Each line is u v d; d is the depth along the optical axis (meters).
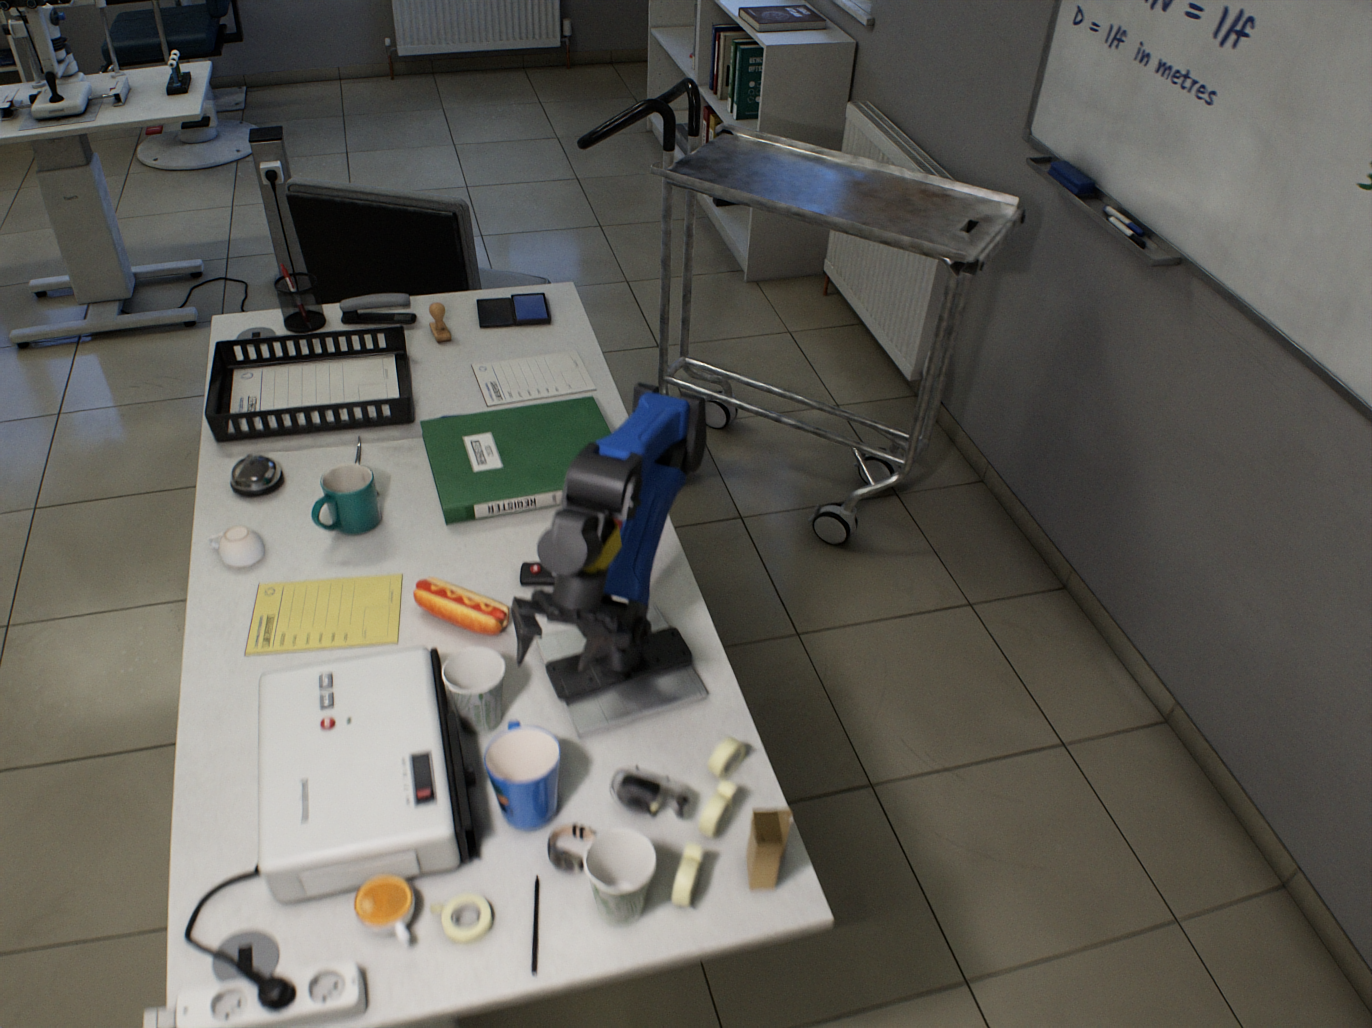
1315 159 1.763
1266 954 2.013
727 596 2.698
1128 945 2.029
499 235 4.121
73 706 2.352
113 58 3.233
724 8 3.662
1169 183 2.139
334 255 2.486
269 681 1.375
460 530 1.750
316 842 1.204
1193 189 2.075
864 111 3.293
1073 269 2.532
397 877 1.233
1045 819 2.241
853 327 3.716
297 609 1.600
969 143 2.885
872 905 2.079
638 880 1.264
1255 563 2.106
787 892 1.287
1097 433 2.545
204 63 3.364
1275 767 2.129
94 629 2.528
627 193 4.450
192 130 4.551
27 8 2.814
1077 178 2.355
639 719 1.473
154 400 3.229
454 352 2.149
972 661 2.568
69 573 2.663
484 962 1.206
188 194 4.303
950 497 3.033
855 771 2.314
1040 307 2.690
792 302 3.830
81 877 2.037
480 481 1.788
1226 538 2.177
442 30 5.225
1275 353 1.965
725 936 1.242
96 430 3.107
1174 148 2.105
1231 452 2.124
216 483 1.814
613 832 1.221
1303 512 1.961
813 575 2.769
